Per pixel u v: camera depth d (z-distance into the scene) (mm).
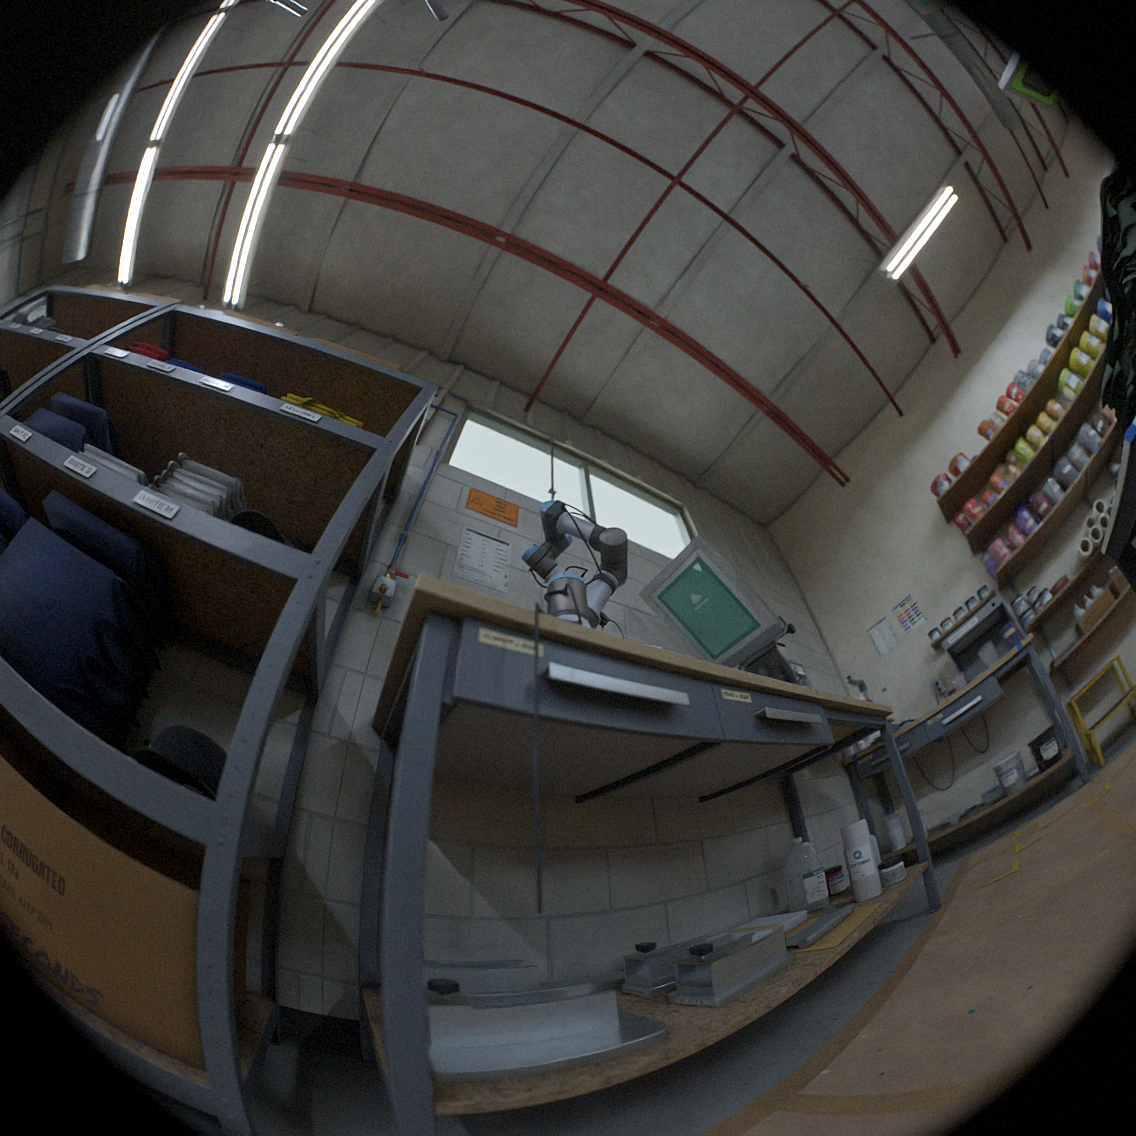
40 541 225
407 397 1171
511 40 797
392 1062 128
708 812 1215
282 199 1375
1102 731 582
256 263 1662
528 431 2513
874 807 1752
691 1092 214
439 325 2338
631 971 546
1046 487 1140
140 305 598
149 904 138
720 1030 257
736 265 2055
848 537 2938
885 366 2488
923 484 2325
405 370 2128
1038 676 1126
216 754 421
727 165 1522
